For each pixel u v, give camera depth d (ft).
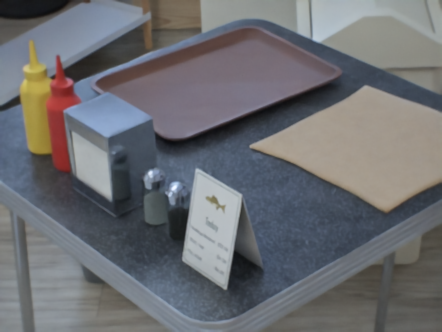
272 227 5.984
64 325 9.270
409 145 6.605
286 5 10.033
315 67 7.449
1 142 6.842
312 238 5.886
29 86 6.499
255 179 6.384
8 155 6.711
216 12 10.084
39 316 9.380
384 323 8.758
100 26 13.200
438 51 8.603
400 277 9.631
